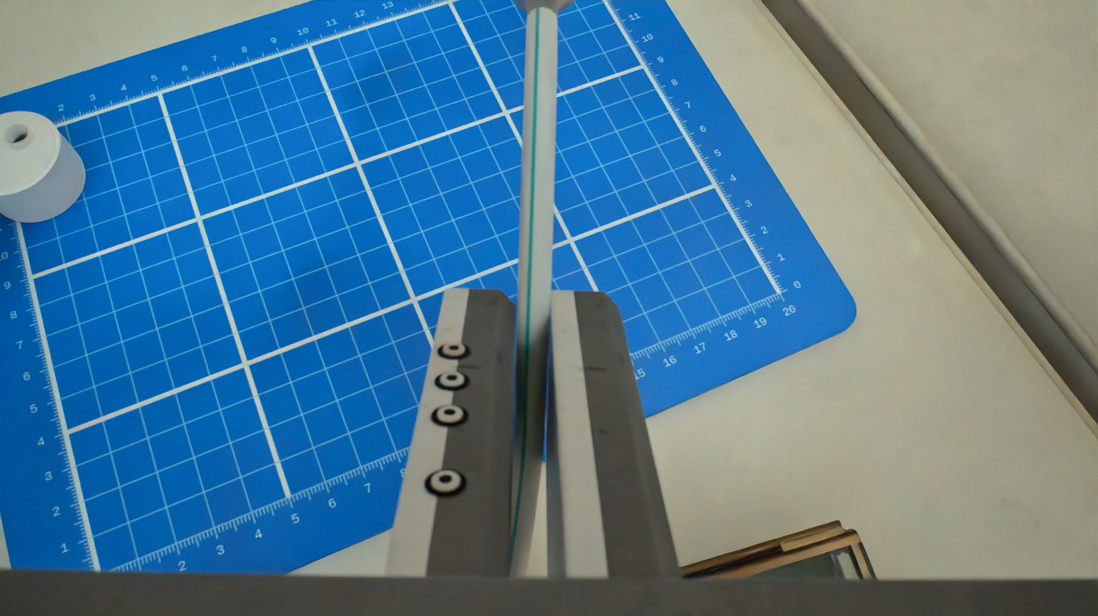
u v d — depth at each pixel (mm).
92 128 261
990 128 279
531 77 103
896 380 242
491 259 248
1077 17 300
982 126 280
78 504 216
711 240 254
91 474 219
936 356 245
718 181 262
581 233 253
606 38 283
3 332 233
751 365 239
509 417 83
